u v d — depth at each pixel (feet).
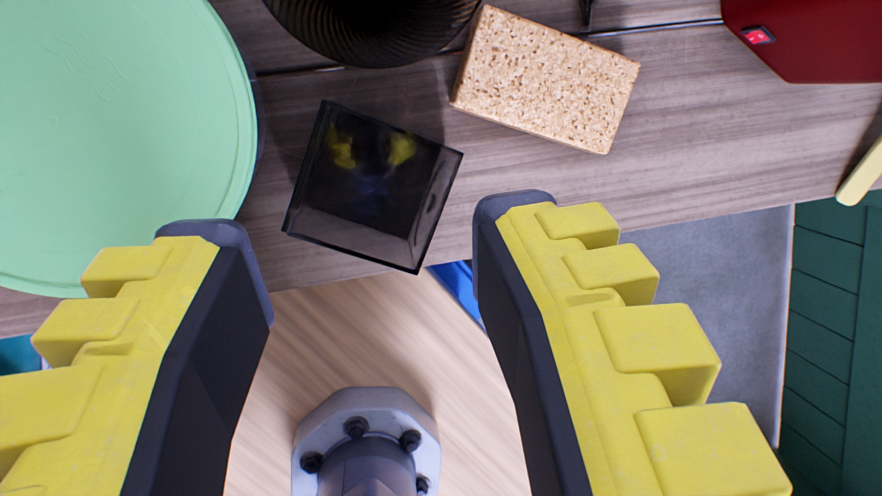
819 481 4.593
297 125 1.140
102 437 0.169
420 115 1.172
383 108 1.157
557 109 1.119
